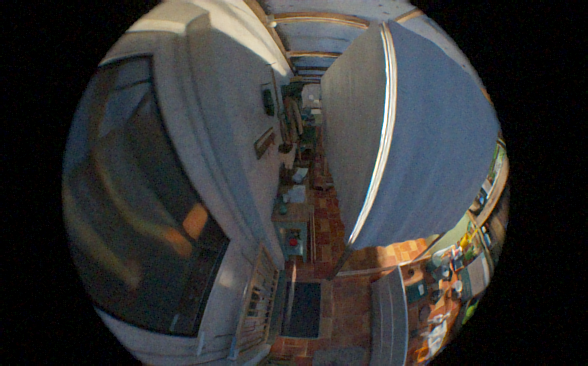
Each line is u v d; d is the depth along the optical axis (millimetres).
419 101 181
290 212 975
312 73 3515
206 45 229
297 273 1344
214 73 312
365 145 420
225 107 403
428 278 473
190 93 328
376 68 202
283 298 1124
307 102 6788
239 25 305
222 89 360
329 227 1787
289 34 917
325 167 2010
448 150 216
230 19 226
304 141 3264
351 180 600
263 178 827
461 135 156
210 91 357
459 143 178
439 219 403
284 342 726
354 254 1398
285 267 1416
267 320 931
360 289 1048
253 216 775
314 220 1924
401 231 516
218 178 562
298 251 1354
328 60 1944
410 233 501
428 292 389
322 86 1169
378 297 818
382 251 1322
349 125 587
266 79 818
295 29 787
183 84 283
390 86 207
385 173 329
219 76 325
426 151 250
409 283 531
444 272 360
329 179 2678
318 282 1219
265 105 780
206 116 422
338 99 685
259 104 721
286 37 1000
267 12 433
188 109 348
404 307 421
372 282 1065
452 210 363
